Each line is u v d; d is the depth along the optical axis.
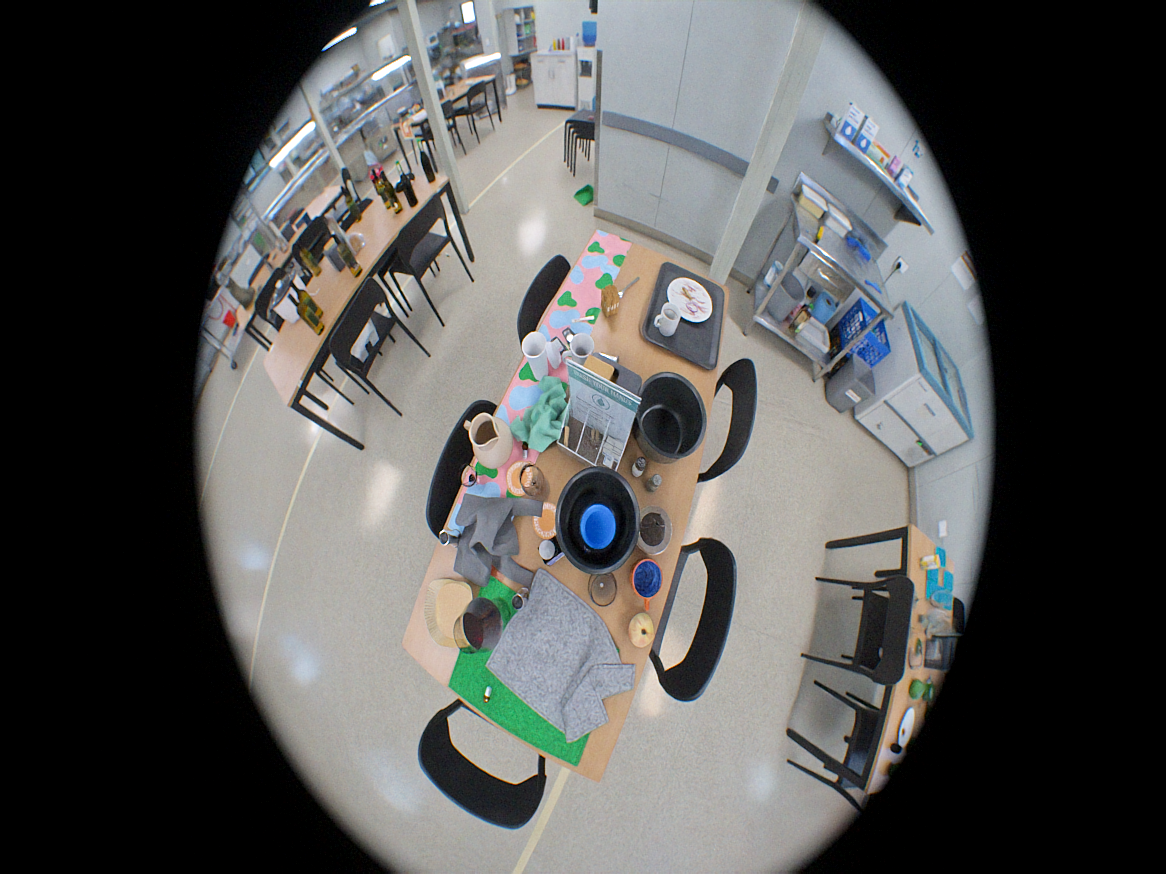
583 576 0.773
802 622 1.315
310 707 0.940
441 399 1.757
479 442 0.847
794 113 0.808
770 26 0.685
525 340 0.858
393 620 1.274
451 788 0.497
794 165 1.238
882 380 1.439
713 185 1.690
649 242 2.323
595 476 0.768
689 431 0.890
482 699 0.634
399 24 2.984
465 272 2.166
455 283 2.123
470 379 1.810
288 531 1.351
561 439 0.909
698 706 1.192
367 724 1.012
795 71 0.652
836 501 1.572
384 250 1.299
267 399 1.735
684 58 1.080
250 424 1.628
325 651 1.120
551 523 0.815
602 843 0.893
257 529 1.300
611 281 1.146
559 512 0.694
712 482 1.618
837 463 1.670
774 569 1.437
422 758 0.517
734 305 2.112
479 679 0.654
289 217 1.892
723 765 1.051
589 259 1.192
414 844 0.742
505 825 0.458
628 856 0.853
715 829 0.889
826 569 1.417
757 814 0.891
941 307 0.998
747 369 1.000
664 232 2.239
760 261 1.947
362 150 2.823
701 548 0.934
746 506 1.570
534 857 0.834
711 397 0.975
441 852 0.760
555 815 0.958
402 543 1.433
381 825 0.740
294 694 0.934
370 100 3.559
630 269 1.178
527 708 0.635
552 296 1.223
